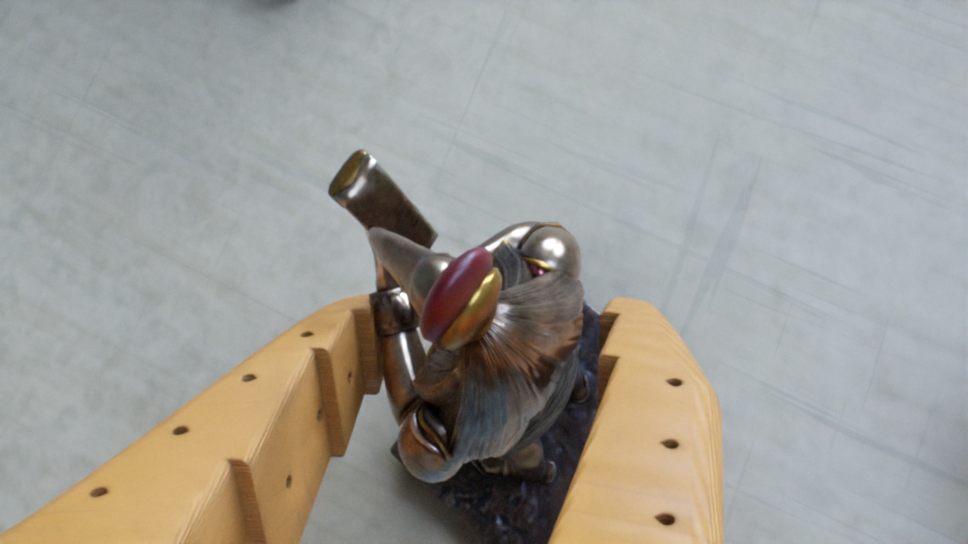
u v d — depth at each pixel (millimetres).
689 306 192
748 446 184
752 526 180
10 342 210
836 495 180
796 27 203
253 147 213
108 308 209
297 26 219
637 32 207
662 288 193
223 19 222
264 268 206
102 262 211
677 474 79
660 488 78
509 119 206
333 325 107
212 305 205
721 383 187
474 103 208
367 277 202
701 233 195
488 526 176
